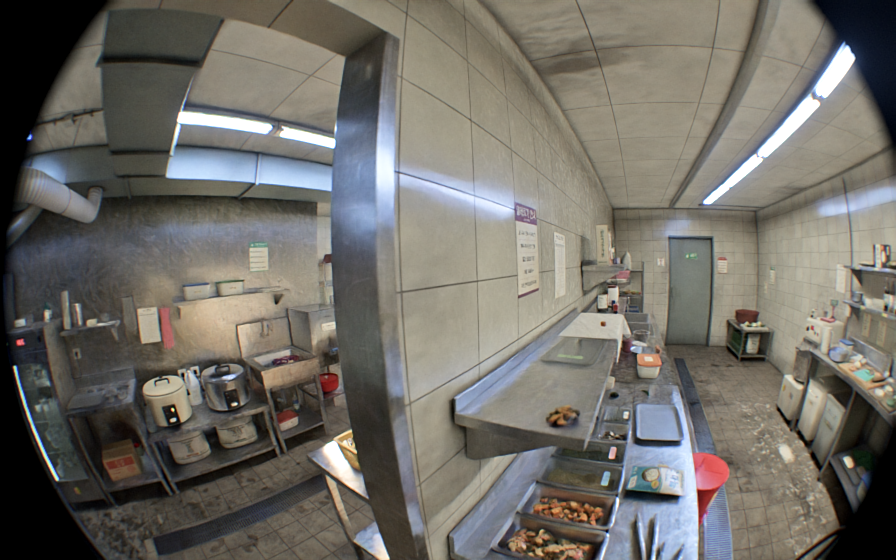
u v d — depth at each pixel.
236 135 1.461
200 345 1.952
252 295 2.239
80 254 0.820
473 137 0.676
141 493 0.817
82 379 0.746
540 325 1.119
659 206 4.497
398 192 0.474
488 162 0.742
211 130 1.266
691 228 4.331
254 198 2.403
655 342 2.442
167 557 0.456
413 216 0.508
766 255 3.183
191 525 0.866
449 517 0.613
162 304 1.630
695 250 4.391
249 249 2.409
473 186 0.678
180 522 0.828
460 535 0.618
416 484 0.512
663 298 4.763
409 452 0.495
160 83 0.448
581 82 1.252
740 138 1.339
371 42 0.423
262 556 0.916
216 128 1.269
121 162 0.744
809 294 1.795
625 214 5.026
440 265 0.577
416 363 0.521
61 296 0.584
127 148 0.672
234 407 1.764
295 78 1.064
